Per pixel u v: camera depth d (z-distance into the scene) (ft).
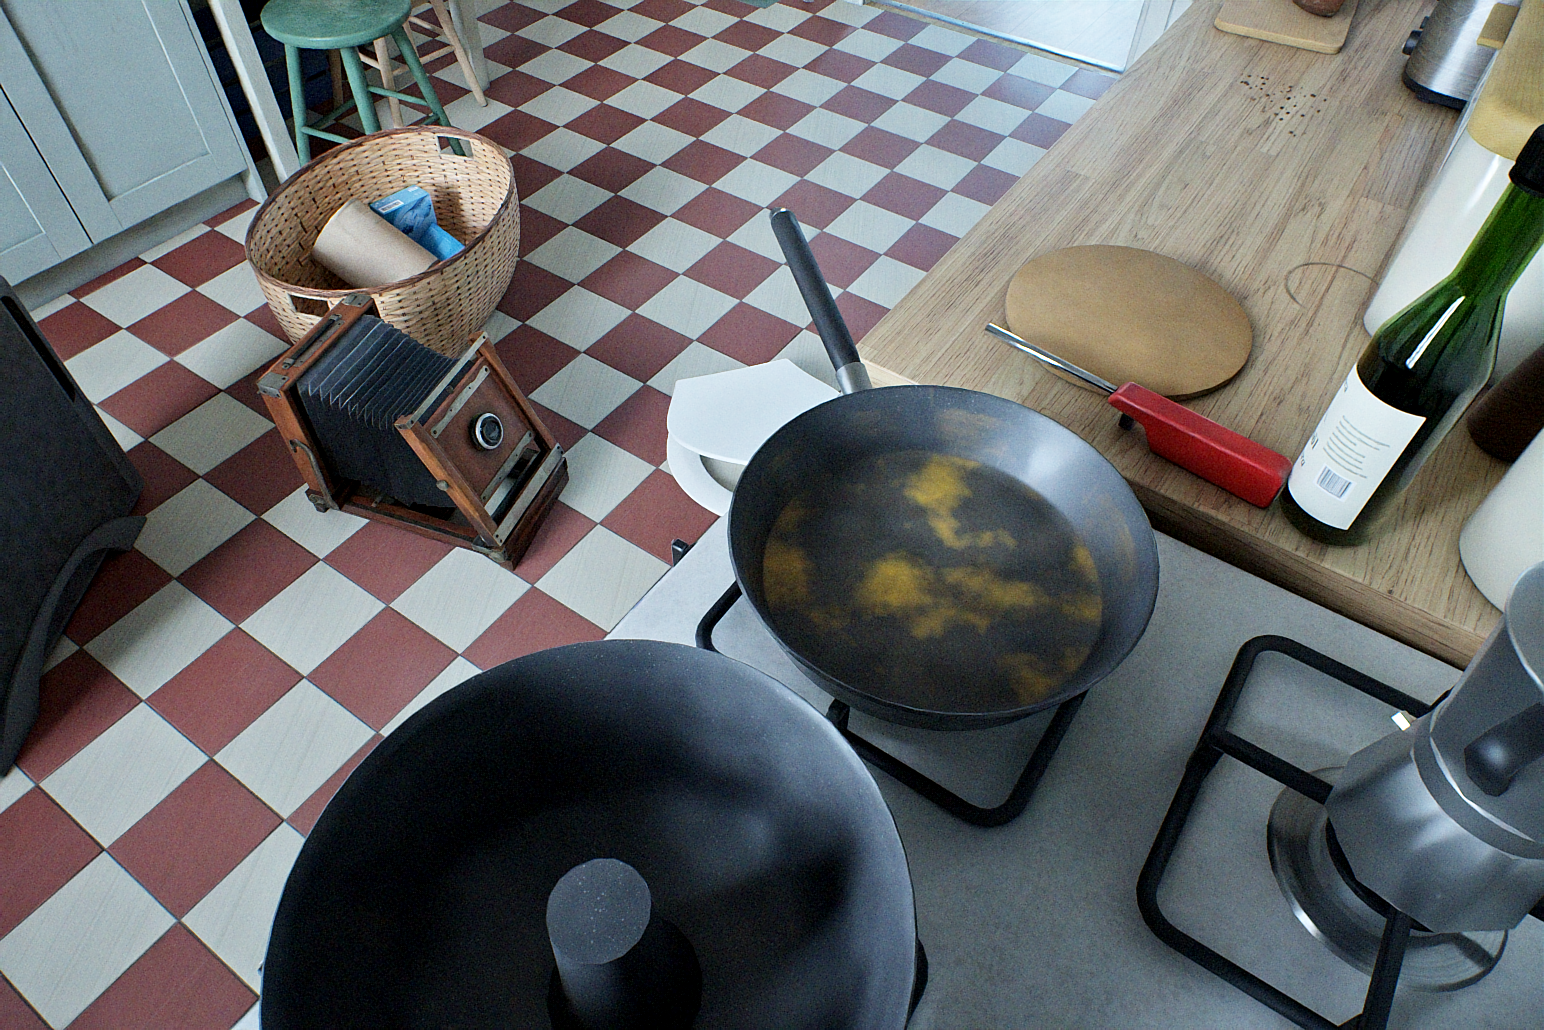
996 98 9.574
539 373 6.870
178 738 5.020
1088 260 2.712
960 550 1.972
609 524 5.991
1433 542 2.118
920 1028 1.547
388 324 5.604
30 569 5.105
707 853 1.549
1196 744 1.876
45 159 6.678
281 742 5.016
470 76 9.052
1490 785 1.213
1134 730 1.893
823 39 10.344
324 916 1.233
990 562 1.953
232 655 5.344
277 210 6.692
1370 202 2.988
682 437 6.026
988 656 1.811
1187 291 2.628
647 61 9.952
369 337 5.495
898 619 1.861
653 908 1.200
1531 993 1.596
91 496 5.557
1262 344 2.541
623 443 6.440
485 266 6.563
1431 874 1.472
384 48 8.326
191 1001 4.223
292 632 5.447
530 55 9.994
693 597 2.078
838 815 1.370
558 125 9.102
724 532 2.195
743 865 1.533
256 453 6.325
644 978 1.228
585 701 1.472
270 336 7.076
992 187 8.532
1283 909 1.677
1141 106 3.354
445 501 5.606
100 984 4.260
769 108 9.368
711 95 9.514
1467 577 2.058
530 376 6.848
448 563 5.776
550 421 6.562
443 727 1.370
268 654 5.352
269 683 5.237
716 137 9.001
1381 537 2.125
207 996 4.237
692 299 7.441
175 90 7.203
